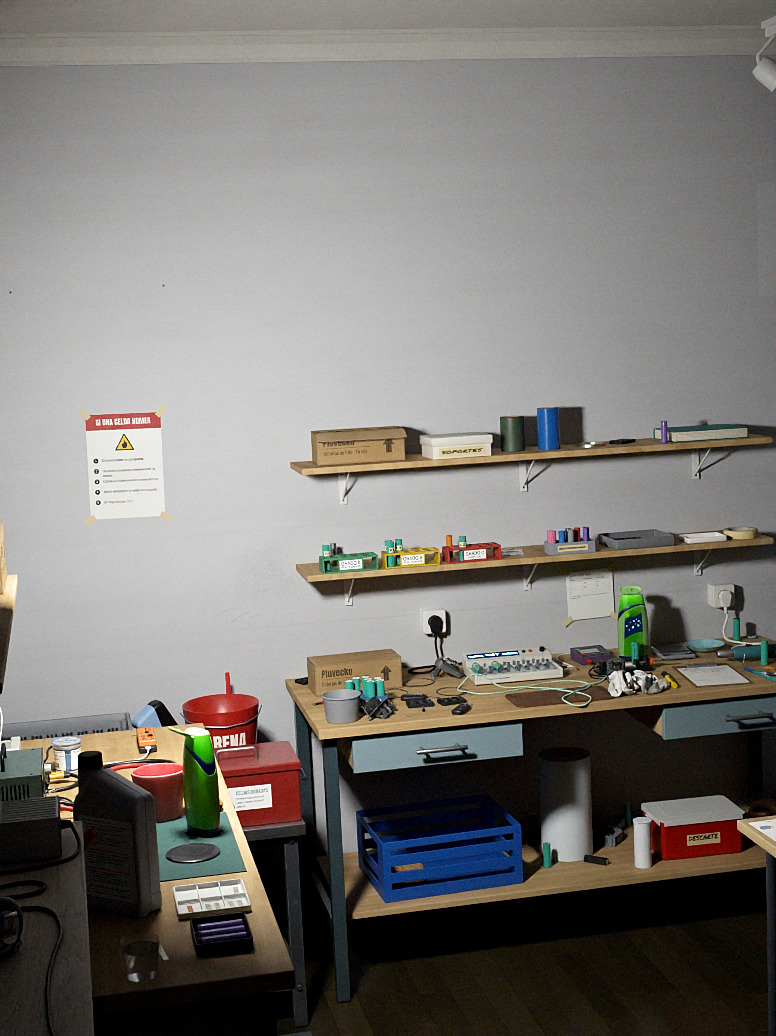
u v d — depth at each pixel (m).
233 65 4.351
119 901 2.581
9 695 4.436
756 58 4.477
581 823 4.495
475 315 4.582
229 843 2.909
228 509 4.501
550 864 4.461
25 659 4.433
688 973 4.234
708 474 4.795
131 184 4.333
